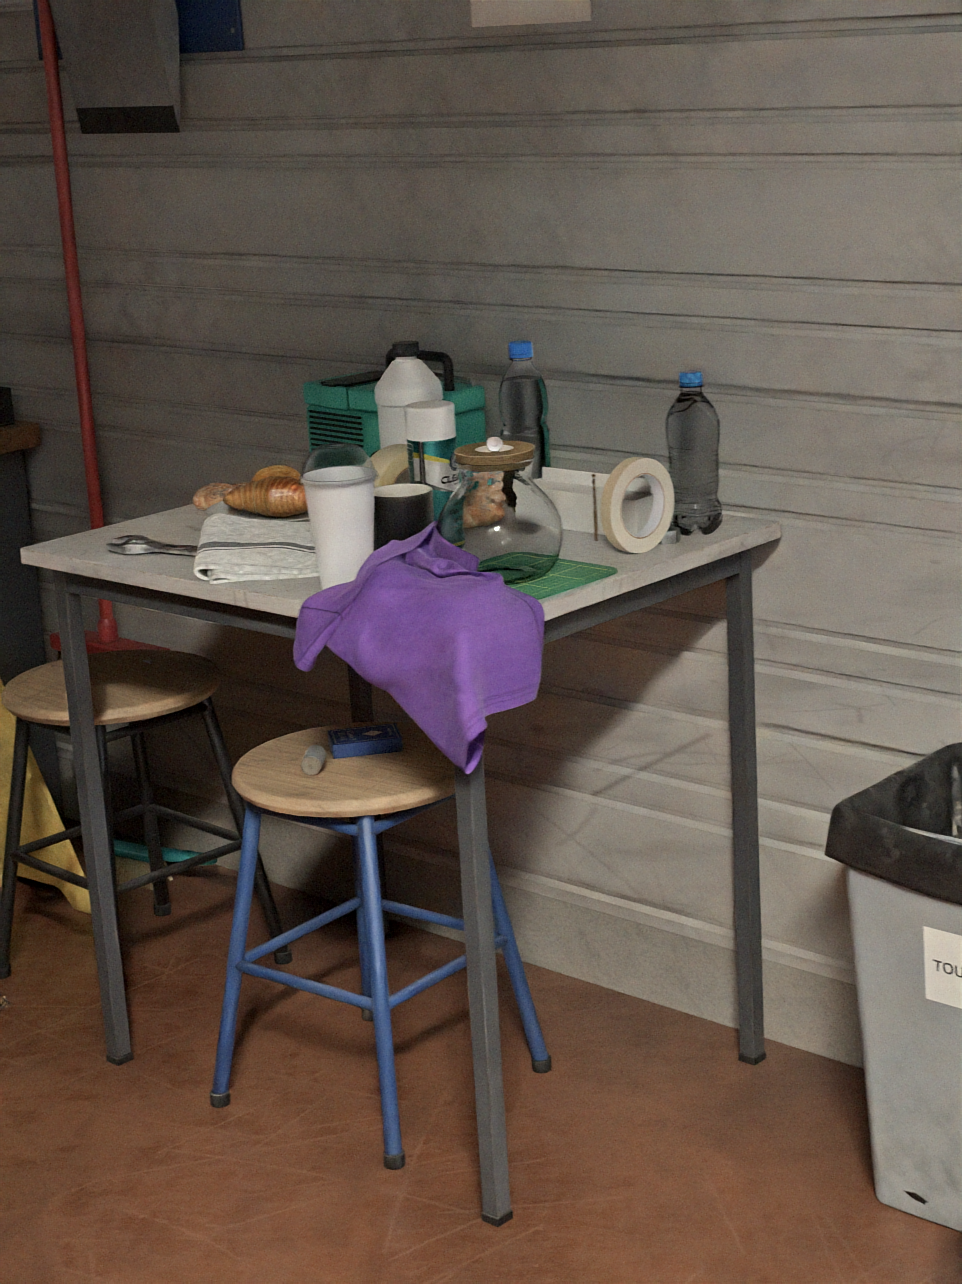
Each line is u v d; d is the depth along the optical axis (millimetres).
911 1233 2605
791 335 2802
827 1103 2921
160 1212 2752
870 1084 2625
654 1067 3048
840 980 2998
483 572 2526
